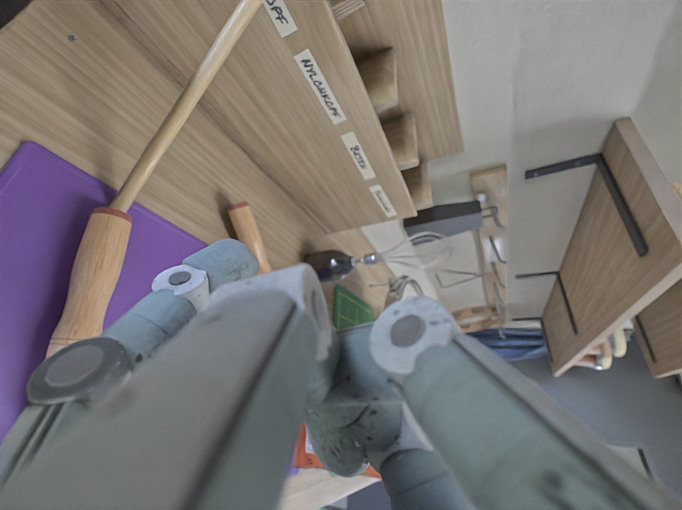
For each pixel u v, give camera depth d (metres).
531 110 0.505
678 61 0.424
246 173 0.443
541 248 0.904
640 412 1.434
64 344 0.202
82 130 0.256
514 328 1.708
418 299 0.062
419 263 1.047
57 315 0.220
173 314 0.084
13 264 0.203
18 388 0.196
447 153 0.582
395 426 0.071
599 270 0.678
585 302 0.808
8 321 0.197
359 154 0.437
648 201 0.451
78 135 0.253
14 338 0.198
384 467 0.072
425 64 0.437
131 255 0.274
